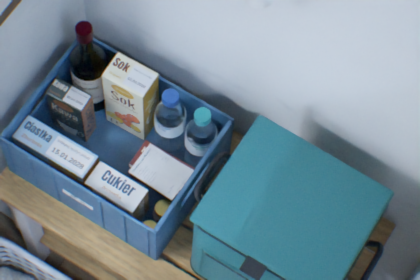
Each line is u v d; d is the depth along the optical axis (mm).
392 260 2346
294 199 1839
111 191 2024
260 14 1789
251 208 1829
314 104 1946
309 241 1809
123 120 2158
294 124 2063
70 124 2131
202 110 1988
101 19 2170
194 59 2077
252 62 1949
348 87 1823
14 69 2003
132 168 2085
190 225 2130
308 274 1784
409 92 1723
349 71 1777
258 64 1942
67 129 2168
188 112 2129
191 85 2186
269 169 1861
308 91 1918
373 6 1581
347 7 1622
